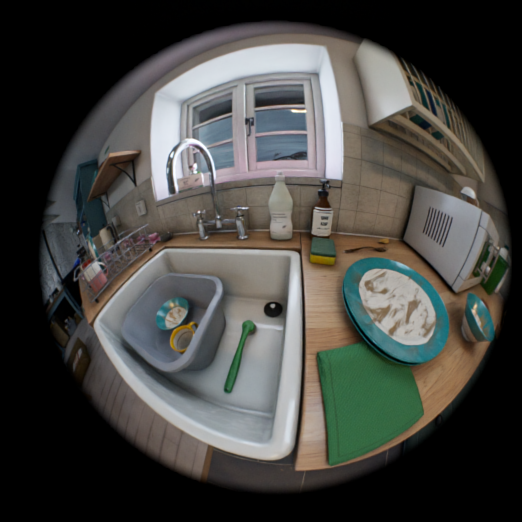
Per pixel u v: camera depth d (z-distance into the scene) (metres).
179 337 0.282
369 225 0.451
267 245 0.420
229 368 0.283
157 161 0.413
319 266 0.317
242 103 0.390
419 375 0.062
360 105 0.196
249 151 0.586
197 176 0.505
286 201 0.378
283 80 0.287
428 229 0.264
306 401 0.092
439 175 0.214
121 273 0.298
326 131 0.433
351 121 0.252
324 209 0.365
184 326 0.289
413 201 0.322
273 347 0.346
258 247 0.423
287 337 0.182
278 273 0.428
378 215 0.421
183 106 0.345
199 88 0.252
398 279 0.229
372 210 0.416
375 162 0.314
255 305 0.490
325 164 0.562
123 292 0.243
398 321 0.145
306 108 0.402
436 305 0.128
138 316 0.273
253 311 0.466
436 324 0.100
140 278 0.326
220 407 0.162
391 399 0.054
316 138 0.496
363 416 0.052
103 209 0.539
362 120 0.236
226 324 0.416
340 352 0.134
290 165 0.613
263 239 0.460
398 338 0.118
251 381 0.254
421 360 0.066
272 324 0.418
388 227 0.436
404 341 0.109
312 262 0.329
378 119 0.175
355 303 0.182
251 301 0.506
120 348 0.128
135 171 0.388
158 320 0.326
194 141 0.229
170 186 0.212
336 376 0.108
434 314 0.118
